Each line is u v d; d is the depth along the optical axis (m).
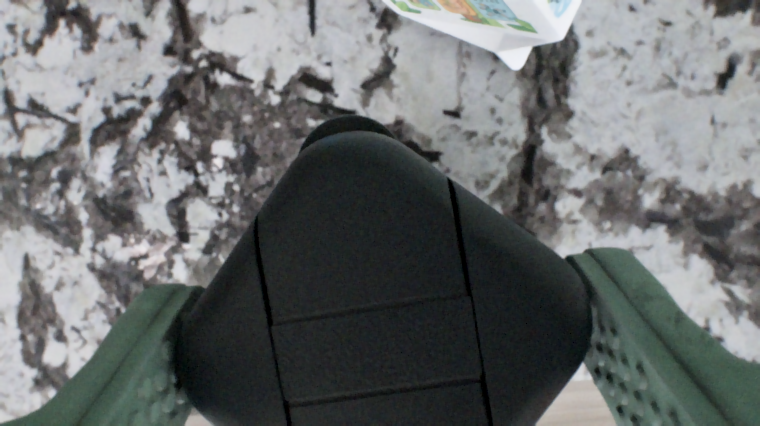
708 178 0.166
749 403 0.055
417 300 0.074
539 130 0.169
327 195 0.074
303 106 0.175
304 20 0.173
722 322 0.169
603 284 0.081
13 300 0.188
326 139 0.076
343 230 0.074
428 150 0.173
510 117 0.170
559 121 0.169
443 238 0.073
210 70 0.177
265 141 0.177
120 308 0.185
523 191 0.171
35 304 0.187
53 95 0.182
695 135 0.166
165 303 0.089
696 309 0.169
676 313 0.072
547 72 0.168
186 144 0.179
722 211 0.167
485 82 0.170
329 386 0.076
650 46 0.165
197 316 0.078
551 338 0.073
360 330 0.075
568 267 0.075
